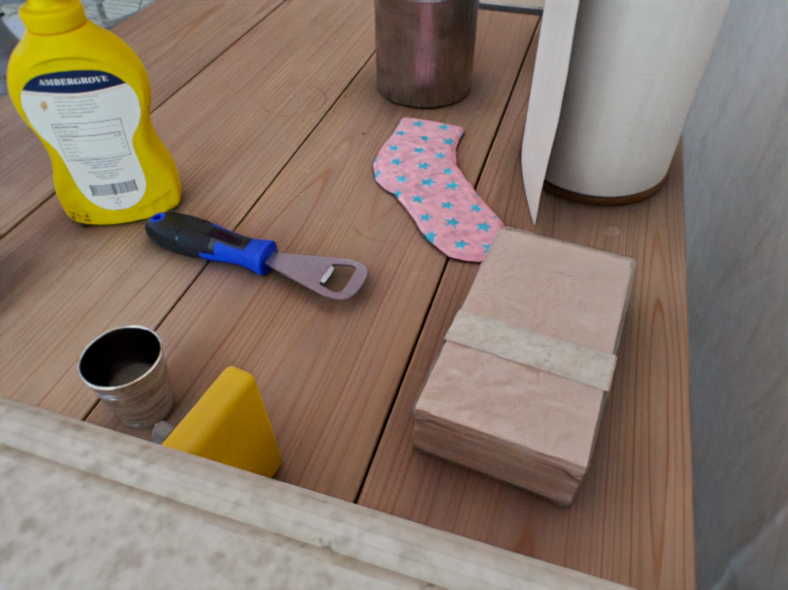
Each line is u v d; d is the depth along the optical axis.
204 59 0.744
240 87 0.692
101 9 1.929
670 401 0.387
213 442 0.282
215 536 0.100
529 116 0.514
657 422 0.376
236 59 0.744
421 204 0.523
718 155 0.905
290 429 0.374
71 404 0.388
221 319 0.439
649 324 0.433
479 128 0.624
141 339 0.368
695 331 0.806
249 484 0.107
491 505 0.339
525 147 0.530
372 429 0.373
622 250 0.489
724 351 0.678
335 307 0.446
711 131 0.977
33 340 0.427
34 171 0.575
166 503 0.105
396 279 0.467
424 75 0.624
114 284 0.466
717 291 0.741
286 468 0.355
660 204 0.532
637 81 0.442
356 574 0.096
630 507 0.337
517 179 0.560
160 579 0.095
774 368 0.546
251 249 0.459
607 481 0.348
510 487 0.346
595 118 0.470
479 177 0.572
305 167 0.576
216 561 0.097
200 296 0.456
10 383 0.400
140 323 0.437
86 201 0.496
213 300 0.452
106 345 0.362
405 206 0.526
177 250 0.480
